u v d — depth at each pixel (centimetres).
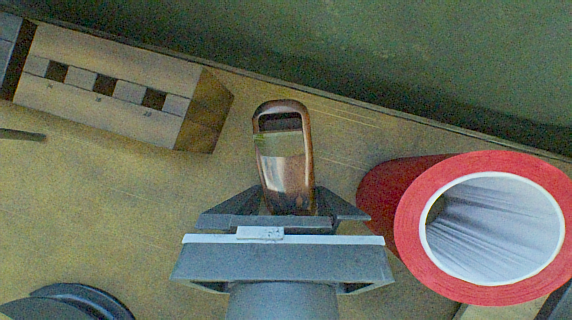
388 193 14.4
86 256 24.7
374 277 8.8
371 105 21.8
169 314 24.2
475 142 21.6
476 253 15.3
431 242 18.4
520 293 12.1
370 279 8.7
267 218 10.3
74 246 24.7
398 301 22.5
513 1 10.8
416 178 12.3
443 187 12.2
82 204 24.5
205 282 11.0
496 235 15.4
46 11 30.5
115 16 25.7
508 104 20.2
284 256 9.3
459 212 19.6
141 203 24.0
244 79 22.9
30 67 16.9
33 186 24.8
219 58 29.4
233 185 23.3
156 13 22.2
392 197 13.5
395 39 15.9
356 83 25.0
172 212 23.8
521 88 17.4
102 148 24.1
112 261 24.5
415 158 16.7
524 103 19.3
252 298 8.6
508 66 15.3
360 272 8.9
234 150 23.2
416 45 15.9
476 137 21.4
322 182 22.7
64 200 24.6
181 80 16.2
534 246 12.9
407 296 22.5
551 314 19.8
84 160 24.3
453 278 12.3
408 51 16.8
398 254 12.8
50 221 24.8
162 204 23.9
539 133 24.4
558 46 12.6
